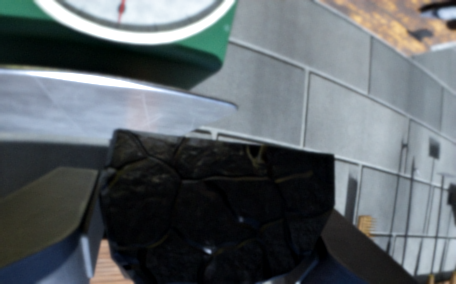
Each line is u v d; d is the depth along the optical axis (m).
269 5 0.487
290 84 0.569
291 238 0.061
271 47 0.521
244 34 0.484
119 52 0.191
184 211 0.050
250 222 0.056
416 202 0.933
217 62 0.225
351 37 0.617
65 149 0.397
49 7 0.139
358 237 0.073
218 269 0.054
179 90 0.191
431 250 1.072
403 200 0.888
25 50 0.168
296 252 0.062
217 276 0.055
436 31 0.555
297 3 0.516
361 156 0.736
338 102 0.649
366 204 0.794
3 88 0.154
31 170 0.380
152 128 0.288
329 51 0.595
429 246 1.055
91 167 0.425
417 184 0.912
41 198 0.050
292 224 0.060
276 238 0.059
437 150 0.937
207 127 0.507
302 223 0.061
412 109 0.809
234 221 0.055
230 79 0.500
